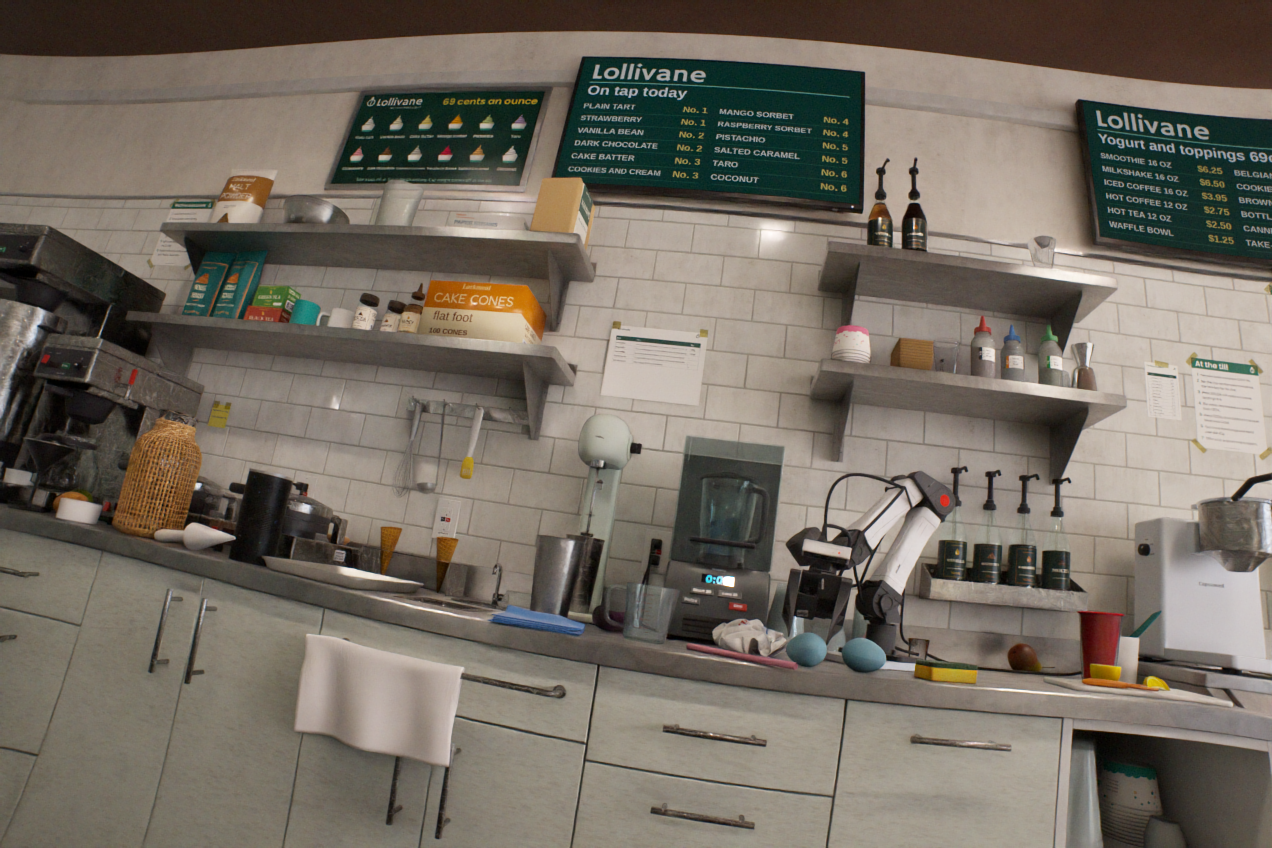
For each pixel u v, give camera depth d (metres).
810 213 2.028
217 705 1.166
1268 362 1.741
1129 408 1.755
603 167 2.077
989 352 1.659
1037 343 1.838
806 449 1.829
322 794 1.103
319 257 2.095
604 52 2.296
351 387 2.030
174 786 1.130
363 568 1.714
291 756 1.127
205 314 2.022
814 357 1.898
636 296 2.007
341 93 2.395
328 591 1.191
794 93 2.086
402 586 1.430
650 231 2.063
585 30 2.328
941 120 2.078
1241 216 1.812
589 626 1.442
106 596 1.253
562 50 2.321
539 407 1.937
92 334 1.903
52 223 2.411
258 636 1.196
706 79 2.136
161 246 2.294
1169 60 1.955
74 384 1.620
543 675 1.128
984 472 1.757
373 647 1.170
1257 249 1.778
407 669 1.103
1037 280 1.657
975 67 2.127
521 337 1.805
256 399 2.061
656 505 1.832
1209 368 1.756
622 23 2.274
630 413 1.910
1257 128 1.889
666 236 2.052
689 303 1.983
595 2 2.190
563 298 2.025
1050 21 1.918
